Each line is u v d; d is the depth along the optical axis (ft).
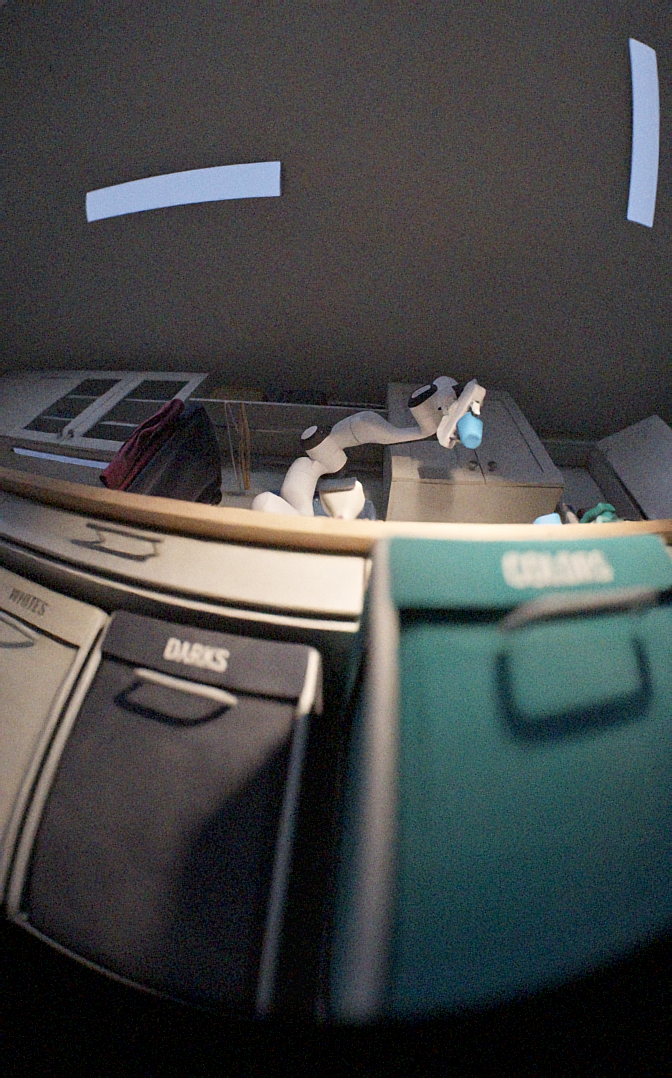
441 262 5.849
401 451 4.578
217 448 4.929
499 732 0.606
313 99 4.523
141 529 2.045
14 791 0.617
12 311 6.538
